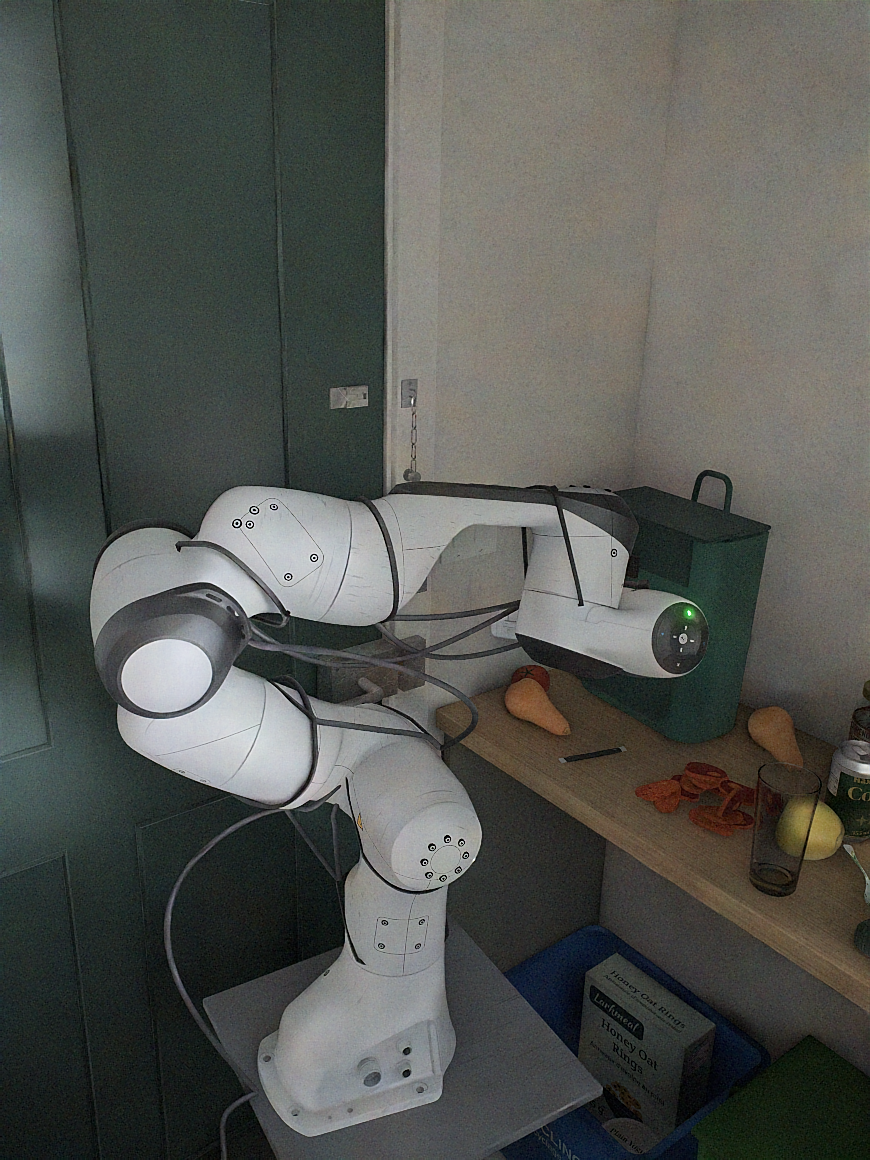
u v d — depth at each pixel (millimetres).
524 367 1555
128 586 789
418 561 864
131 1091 1500
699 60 1522
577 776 1441
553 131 1455
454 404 1490
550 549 956
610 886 2058
